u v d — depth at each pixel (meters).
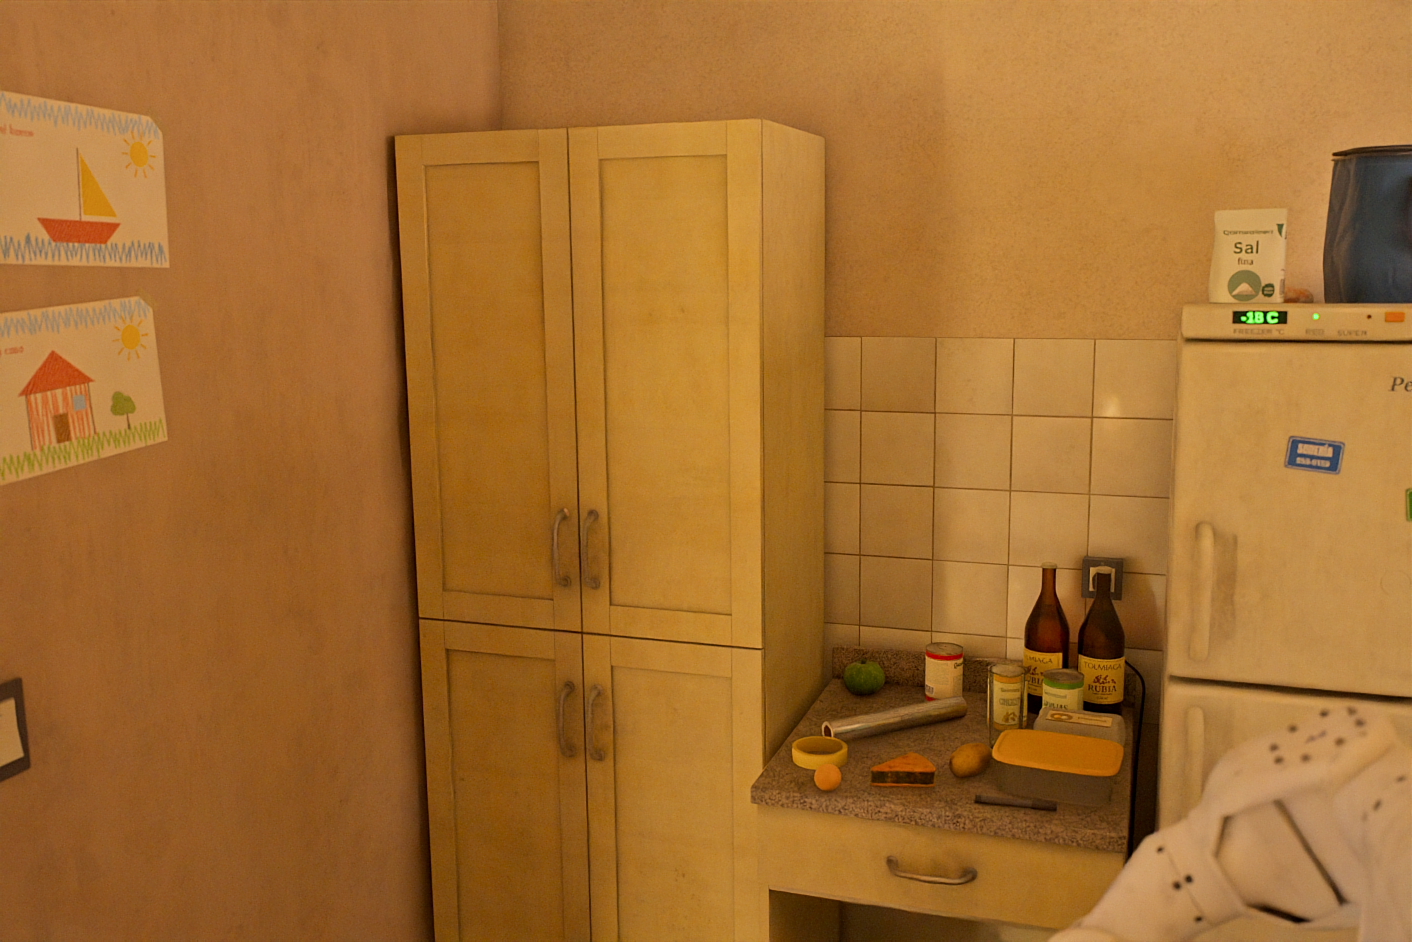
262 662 2.112
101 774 1.795
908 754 2.220
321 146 2.203
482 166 2.327
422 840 2.608
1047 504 2.538
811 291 2.505
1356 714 1.037
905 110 2.511
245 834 2.090
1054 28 2.400
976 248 2.508
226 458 2.010
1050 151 2.436
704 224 2.208
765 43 2.580
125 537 1.819
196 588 1.959
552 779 2.481
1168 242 2.393
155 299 1.854
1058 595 2.559
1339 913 1.026
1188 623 1.853
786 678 2.449
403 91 2.432
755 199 2.164
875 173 2.549
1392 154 1.894
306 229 2.174
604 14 2.680
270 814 2.148
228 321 2.002
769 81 2.589
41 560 1.683
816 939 2.586
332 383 2.260
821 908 2.616
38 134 1.650
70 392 1.715
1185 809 1.843
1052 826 2.011
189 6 1.894
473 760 2.533
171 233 1.879
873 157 2.545
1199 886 1.062
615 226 2.262
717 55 2.616
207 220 1.948
